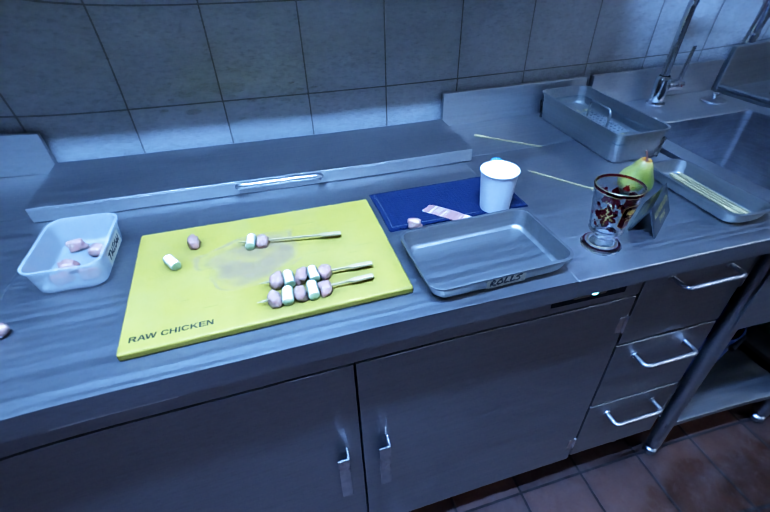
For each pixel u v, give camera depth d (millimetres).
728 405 1369
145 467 750
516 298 715
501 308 719
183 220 883
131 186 924
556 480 1357
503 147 1148
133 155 1037
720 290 980
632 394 1168
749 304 1002
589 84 1348
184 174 965
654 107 1358
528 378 961
